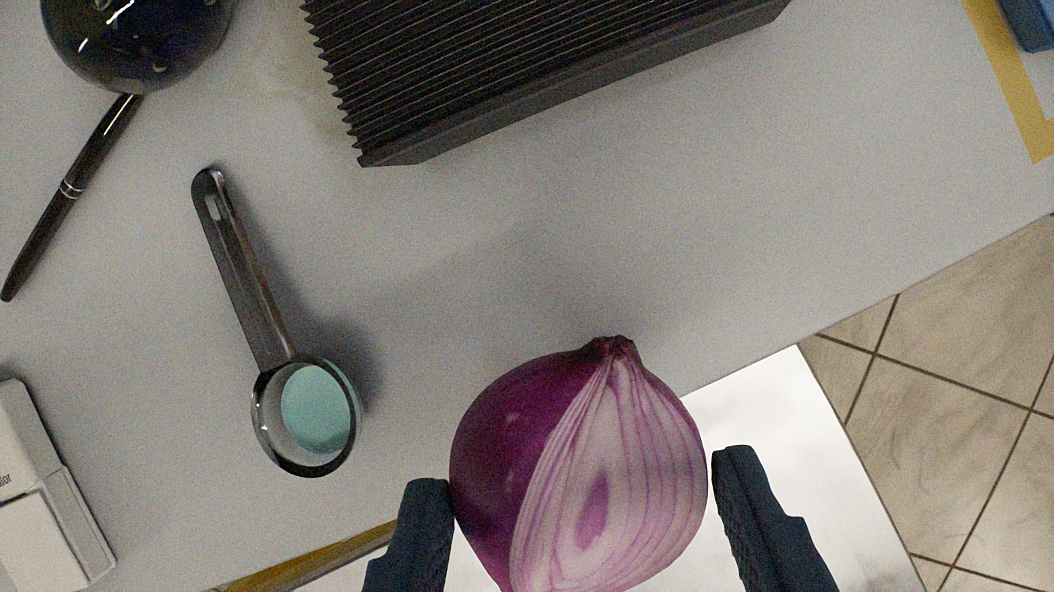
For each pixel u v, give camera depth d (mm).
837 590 129
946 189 236
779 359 309
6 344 336
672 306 265
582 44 198
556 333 275
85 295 318
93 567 329
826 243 249
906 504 1143
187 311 307
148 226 303
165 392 318
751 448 183
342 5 213
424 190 275
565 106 258
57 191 299
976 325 1066
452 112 216
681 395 271
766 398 313
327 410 292
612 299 269
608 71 218
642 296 266
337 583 378
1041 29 201
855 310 251
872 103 236
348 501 308
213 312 304
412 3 211
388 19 214
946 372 1090
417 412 293
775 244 253
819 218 248
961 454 1108
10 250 323
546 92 214
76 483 343
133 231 305
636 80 252
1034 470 1085
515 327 278
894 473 1138
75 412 333
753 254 255
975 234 237
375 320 289
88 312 319
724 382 316
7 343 335
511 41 202
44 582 330
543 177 265
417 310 285
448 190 273
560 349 276
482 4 207
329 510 311
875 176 241
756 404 315
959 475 1115
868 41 232
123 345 318
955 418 1100
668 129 253
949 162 234
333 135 277
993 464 1099
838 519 317
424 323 285
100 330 319
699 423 321
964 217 237
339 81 218
